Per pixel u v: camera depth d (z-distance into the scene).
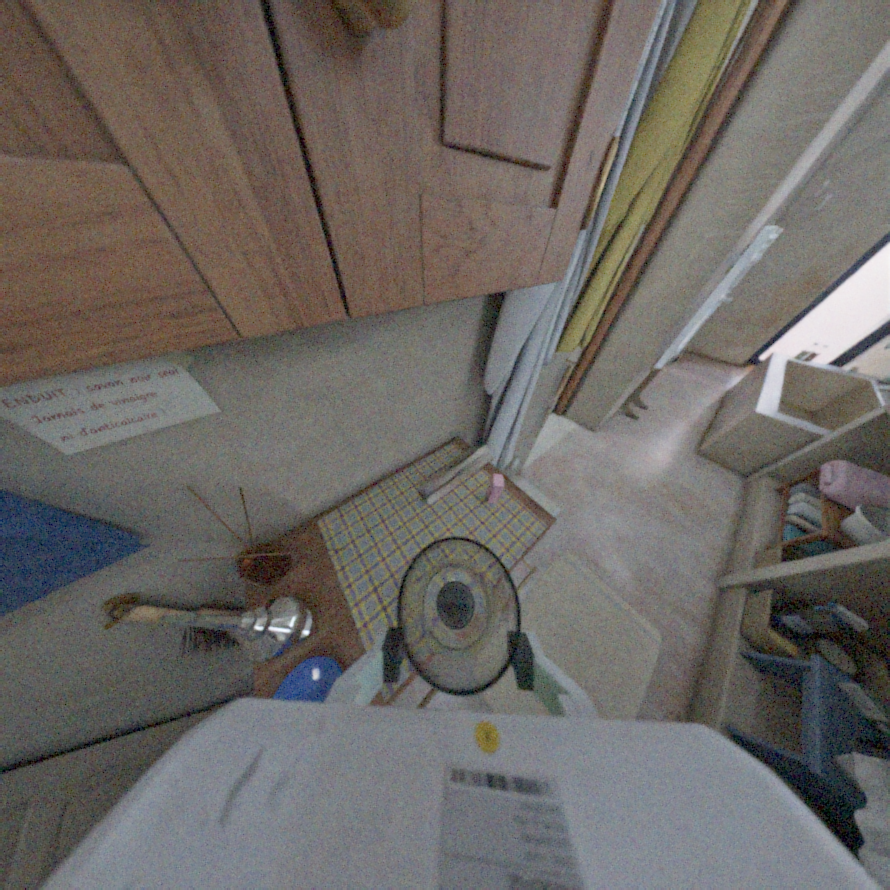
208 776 0.064
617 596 1.071
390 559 0.427
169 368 0.220
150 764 0.515
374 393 0.397
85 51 0.063
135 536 0.277
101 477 0.236
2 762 0.356
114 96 0.069
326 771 0.065
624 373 1.568
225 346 0.237
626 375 1.564
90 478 0.231
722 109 0.869
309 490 0.435
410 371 0.419
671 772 0.064
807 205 2.139
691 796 0.059
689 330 1.243
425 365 0.434
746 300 2.648
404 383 0.427
